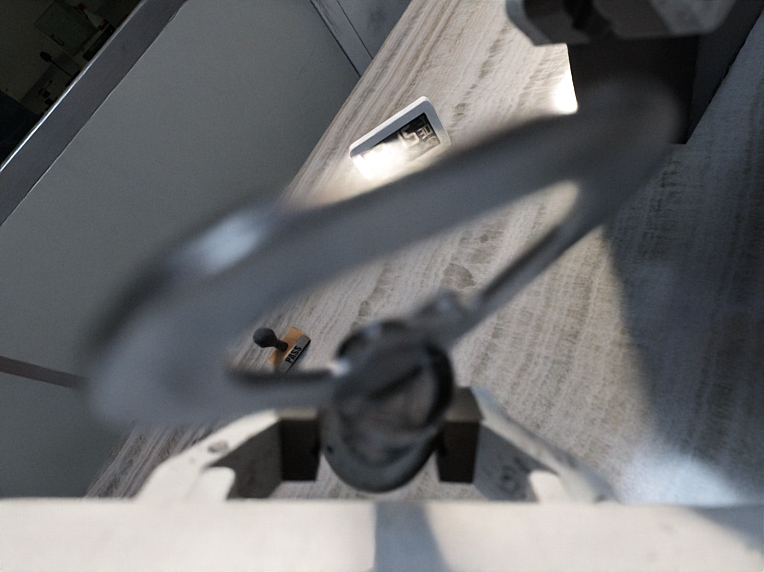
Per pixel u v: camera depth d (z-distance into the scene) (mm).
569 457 76
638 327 340
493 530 51
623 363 333
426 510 54
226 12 718
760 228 327
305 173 760
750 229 330
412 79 717
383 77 776
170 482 65
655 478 288
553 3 74
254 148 823
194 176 756
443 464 91
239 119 785
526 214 453
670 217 368
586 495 67
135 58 644
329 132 786
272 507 53
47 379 679
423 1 838
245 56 761
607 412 322
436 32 750
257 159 834
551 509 55
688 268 341
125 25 623
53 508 52
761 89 380
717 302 319
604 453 311
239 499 79
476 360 402
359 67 945
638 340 335
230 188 811
